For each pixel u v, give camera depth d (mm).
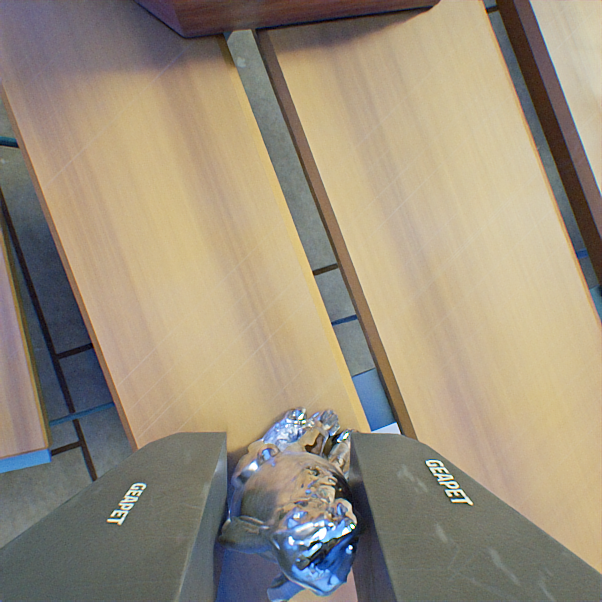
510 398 127
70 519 74
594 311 129
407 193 126
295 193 868
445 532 73
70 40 123
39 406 388
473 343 127
